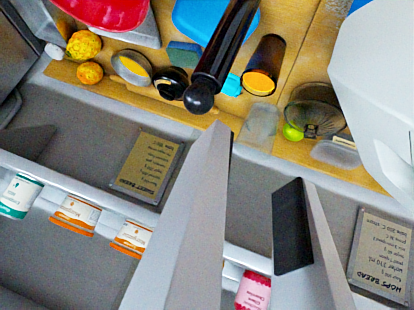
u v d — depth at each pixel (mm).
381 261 809
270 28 578
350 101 347
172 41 725
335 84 356
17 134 828
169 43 724
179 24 649
